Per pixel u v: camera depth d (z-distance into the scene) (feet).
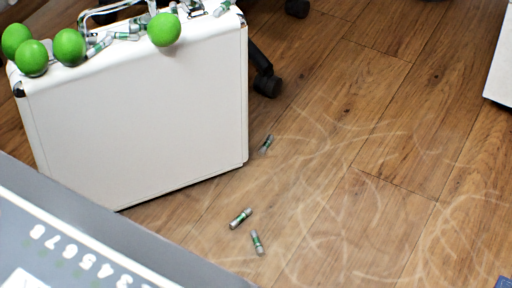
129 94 3.649
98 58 3.430
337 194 4.417
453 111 4.950
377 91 5.086
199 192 4.422
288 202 4.371
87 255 1.122
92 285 1.082
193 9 3.659
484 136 4.779
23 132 4.781
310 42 5.474
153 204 4.352
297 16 5.633
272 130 4.803
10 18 5.524
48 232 1.152
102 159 3.882
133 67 3.536
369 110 4.946
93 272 1.099
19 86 3.298
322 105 4.977
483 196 4.404
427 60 5.343
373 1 5.881
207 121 4.071
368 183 4.480
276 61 5.309
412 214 4.306
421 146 4.708
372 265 4.046
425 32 5.592
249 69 5.243
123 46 3.499
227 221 4.266
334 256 4.091
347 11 5.772
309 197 4.399
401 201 4.378
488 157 4.641
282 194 4.415
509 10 4.259
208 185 4.462
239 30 3.699
